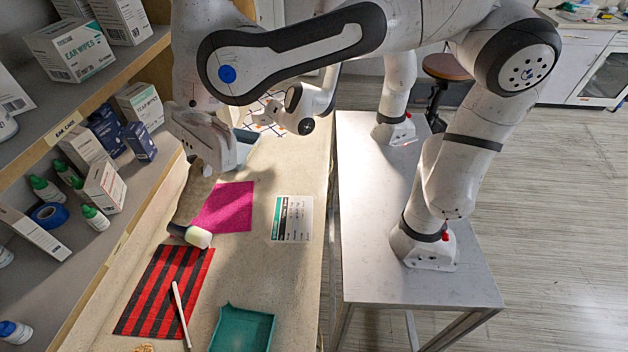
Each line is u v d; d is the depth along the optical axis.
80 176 0.663
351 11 0.345
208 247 0.942
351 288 0.825
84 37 0.489
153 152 0.706
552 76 2.883
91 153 0.607
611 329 1.611
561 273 1.842
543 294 1.746
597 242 2.004
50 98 0.456
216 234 0.980
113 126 0.681
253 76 0.364
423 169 0.692
